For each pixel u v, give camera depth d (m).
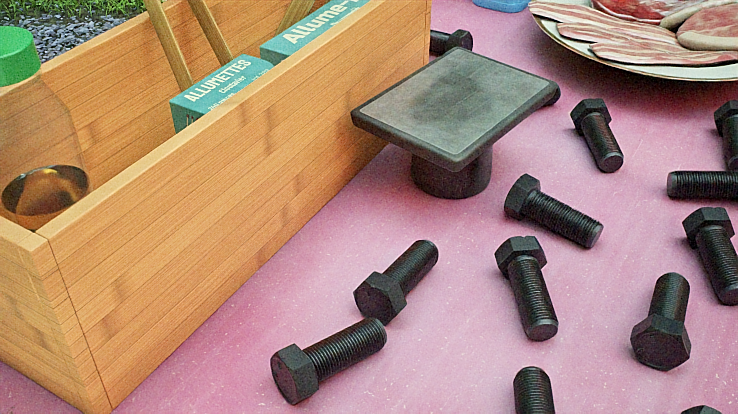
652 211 0.568
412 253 0.499
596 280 0.510
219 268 0.474
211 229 0.452
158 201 0.401
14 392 0.438
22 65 0.374
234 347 0.464
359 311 0.488
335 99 0.532
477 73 0.583
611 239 0.543
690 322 0.480
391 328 0.477
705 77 0.648
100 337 0.397
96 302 0.385
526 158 0.623
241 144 0.450
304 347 0.464
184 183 0.415
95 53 0.494
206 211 0.442
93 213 0.361
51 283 0.353
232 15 0.602
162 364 0.454
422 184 0.583
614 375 0.447
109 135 0.529
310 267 0.520
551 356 0.459
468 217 0.563
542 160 0.620
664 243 0.540
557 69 0.741
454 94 0.558
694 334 0.473
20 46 0.373
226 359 0.457
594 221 0.526
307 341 0.468
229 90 0.465
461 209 0.570
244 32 0.623
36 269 0.343
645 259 0.527
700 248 0.516
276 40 0.529
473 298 0.497
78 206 0.360
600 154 0.598
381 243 0.540
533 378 0.419
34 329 0.391
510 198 0.546
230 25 0.604
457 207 0.572
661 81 0.723
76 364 0.387
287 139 0.493
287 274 0.515
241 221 0.478
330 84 0.518
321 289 0.504
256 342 0.468
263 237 0.509
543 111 0.680
